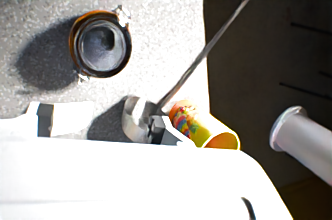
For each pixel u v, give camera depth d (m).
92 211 0.100
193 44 0.421
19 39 0.310
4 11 0.292
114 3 0.340
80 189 0.103
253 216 0.123
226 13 1.475
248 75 1.766
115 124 0.421
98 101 0.390
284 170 2.553
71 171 0.110
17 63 0.321
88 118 0.388
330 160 0.503
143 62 0.395
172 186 0.121
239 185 0.137
